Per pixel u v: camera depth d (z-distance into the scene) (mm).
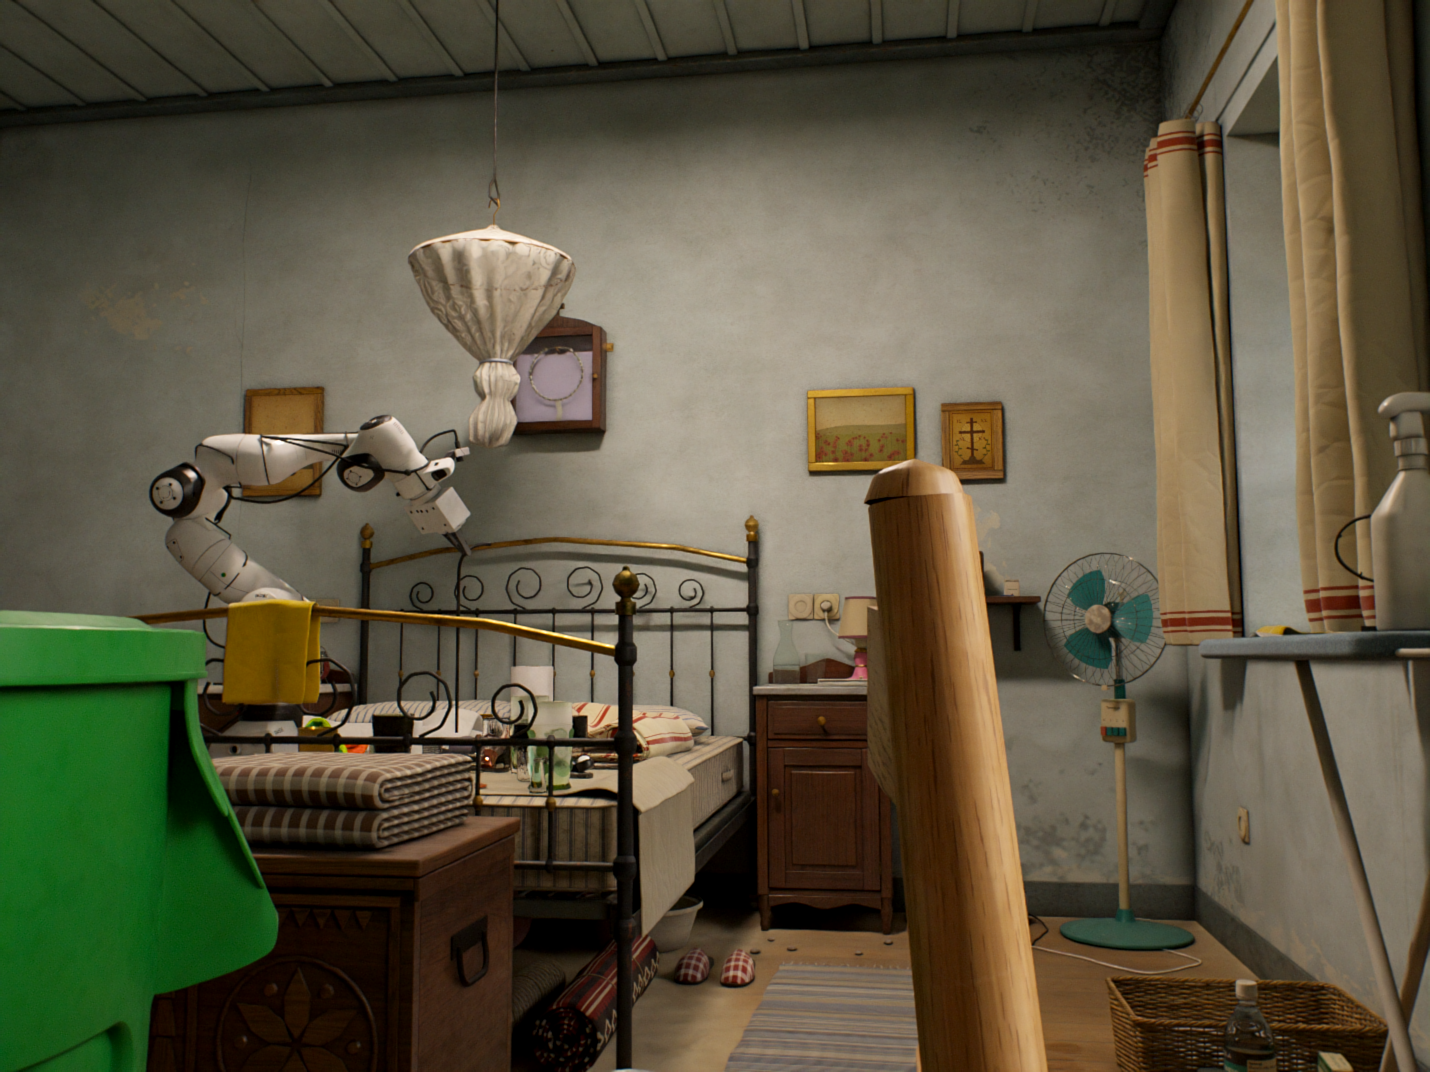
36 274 4781
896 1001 2985
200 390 4624
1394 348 2088
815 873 3754
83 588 4618
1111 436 4095
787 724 3807
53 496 4675
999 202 4229
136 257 4721
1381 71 2133
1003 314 4190
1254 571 3272
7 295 4791
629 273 4410
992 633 4091
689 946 3577
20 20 4107
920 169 4283
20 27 4153
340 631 4445
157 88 4601
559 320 4359
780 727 3809
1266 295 3337
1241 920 3388
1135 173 4168
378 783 1779
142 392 4661
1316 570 2216
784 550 4226
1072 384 4131
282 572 4502
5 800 733
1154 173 3524
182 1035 1749
